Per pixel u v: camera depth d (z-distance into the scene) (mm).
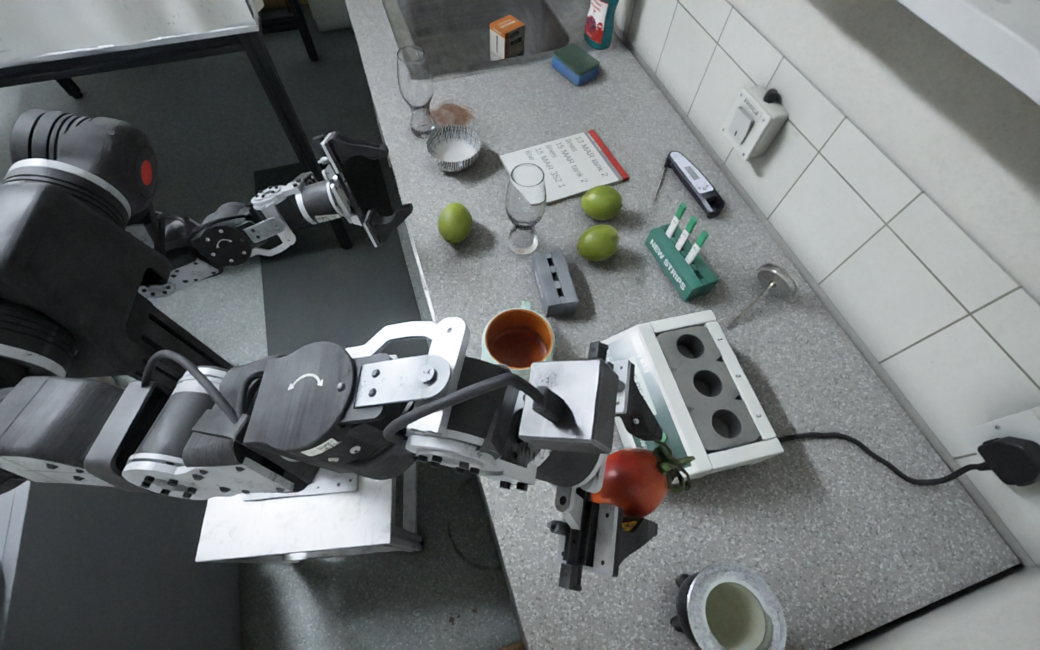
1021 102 465
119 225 483
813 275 760
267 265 1862
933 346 606
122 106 2334
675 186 864
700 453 547
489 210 827
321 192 650
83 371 459
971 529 580
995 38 310
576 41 1087
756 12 737
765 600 446
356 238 1937
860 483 605
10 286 365
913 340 629
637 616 529
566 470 284
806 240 755
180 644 1020
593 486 295
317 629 1272
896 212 606
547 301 691
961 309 563
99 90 2393
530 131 933
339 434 243
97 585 853
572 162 880
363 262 1877
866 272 669
